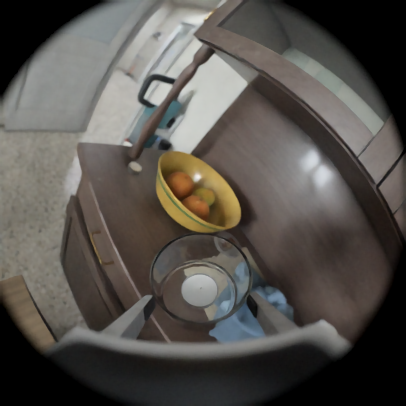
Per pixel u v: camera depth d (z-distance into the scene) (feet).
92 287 1.761
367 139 0.592
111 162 1.645
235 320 1.280
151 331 1.244
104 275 1.628
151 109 2.444
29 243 2.842
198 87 2.599
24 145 3.968
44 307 2.307
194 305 0.590
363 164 0.627
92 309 1.953
